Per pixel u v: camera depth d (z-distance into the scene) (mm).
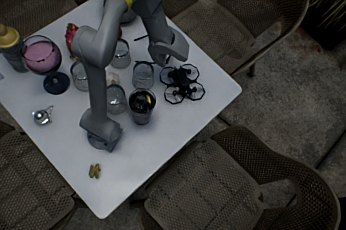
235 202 1268
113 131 881
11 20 1452
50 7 1505
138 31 1163
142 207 1183
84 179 943
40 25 1455
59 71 1062
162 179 1264
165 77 1094
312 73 2096
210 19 1602
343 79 2111
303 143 1897
